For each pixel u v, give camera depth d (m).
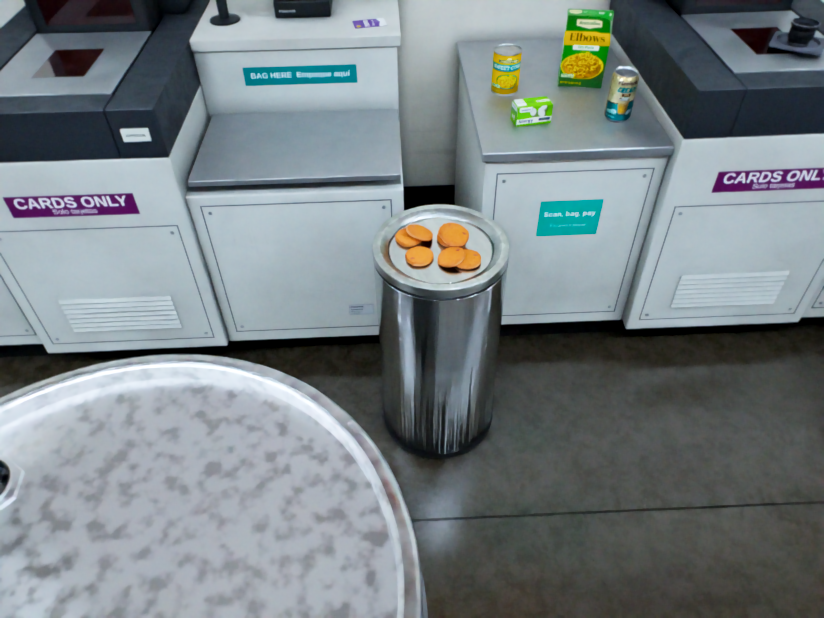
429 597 1.464
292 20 1.751
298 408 0.805
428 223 1.498
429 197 2.437
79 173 1.493
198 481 0.733
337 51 1.696
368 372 1.947
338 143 1.670
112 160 1.475
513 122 1.637
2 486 0.737
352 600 0.635
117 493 0.724
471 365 1.497
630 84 1.559
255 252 1.698
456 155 2.273
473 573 1.502
